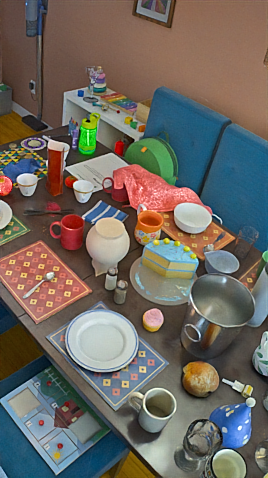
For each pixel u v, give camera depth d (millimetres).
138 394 941
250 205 1797
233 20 1855
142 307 1255
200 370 1042
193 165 1989
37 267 1313
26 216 1503
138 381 1055
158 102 2014
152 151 1853
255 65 1876
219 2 1865
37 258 1343
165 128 2037
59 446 1119
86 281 1304
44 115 3424
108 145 2603
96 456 1145
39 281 1270
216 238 1549
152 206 1623
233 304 1150
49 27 2899
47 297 1227
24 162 1730
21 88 3529
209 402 1038
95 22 2537
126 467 1550
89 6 2514
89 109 2419
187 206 1594
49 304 1208
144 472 1543
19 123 3583
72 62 2872
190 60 2139
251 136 1738
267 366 1070
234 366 1132
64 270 1320
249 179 1758
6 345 1904
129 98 2601
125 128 2257
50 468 1092
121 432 948
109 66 2613
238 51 1909
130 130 2247
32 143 1898
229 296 1152
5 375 1785
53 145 1546
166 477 877
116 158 1900
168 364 1112
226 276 1127
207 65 2074
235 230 1905
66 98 2546
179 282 1348
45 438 1149
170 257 1312
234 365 1135
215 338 1045
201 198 2015
